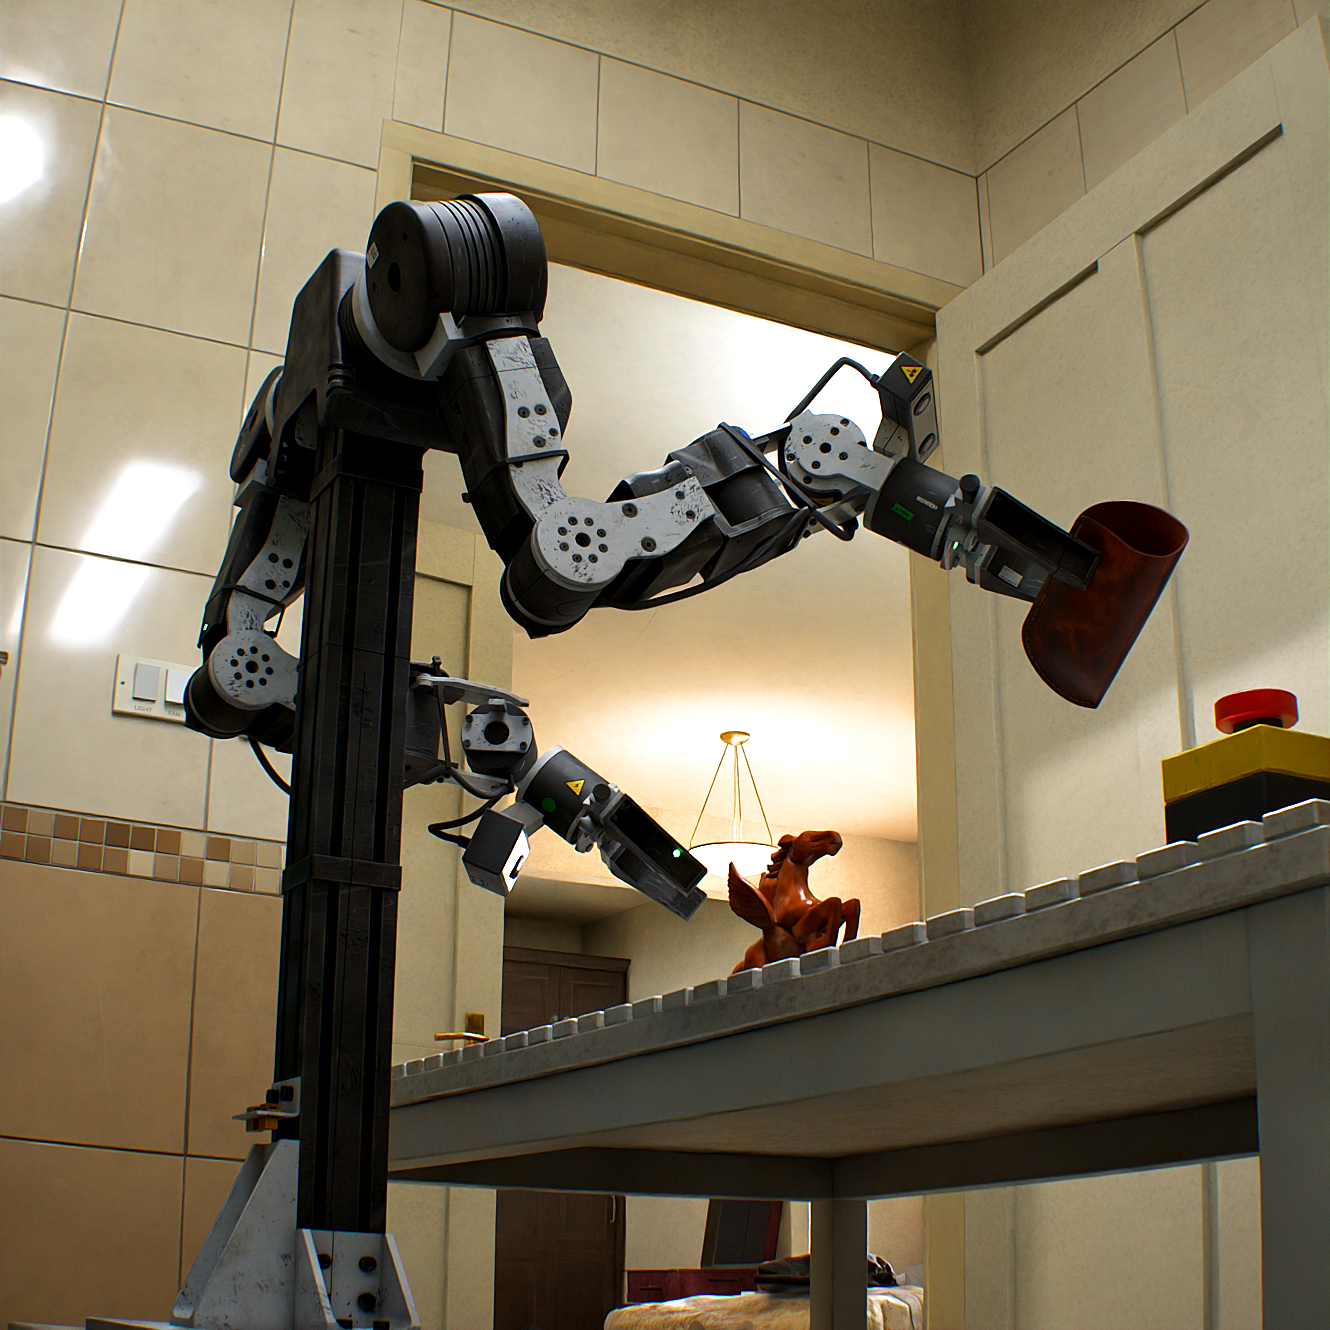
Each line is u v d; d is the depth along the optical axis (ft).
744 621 22.086
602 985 36.566
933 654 10.247
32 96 8.281
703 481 4.128
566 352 16.020
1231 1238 7.268
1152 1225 7.726
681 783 28.670
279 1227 3.824
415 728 4.816
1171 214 8.706
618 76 9.914
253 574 4.725
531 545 3.911
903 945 3.281
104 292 8.186
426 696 4.861
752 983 3.692
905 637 22.529
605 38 9.986
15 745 7.443
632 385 16.578
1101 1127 5.679
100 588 7.803
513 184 9.392
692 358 16.097
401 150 9.124
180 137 8.583
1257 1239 7.130
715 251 9.946
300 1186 3.873
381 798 4.252
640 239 9.842
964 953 3.122
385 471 4.452
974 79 11.180
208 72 8.752
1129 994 2.798
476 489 4.056
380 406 4.332
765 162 10.215
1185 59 9.378
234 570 4.726
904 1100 5.002
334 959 4.083
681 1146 6.435
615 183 9.662
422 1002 12.356
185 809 7.708
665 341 15.821
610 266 10.104
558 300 15.193
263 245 8.630
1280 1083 2.490
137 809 7.611
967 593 9.791
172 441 8.144
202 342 8.345
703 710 25.273
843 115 10.639
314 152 8.900
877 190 10.547
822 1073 3.482
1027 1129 5.893
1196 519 8.256
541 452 3.978
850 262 10.257
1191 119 8.570
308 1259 3.748
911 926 3.267
